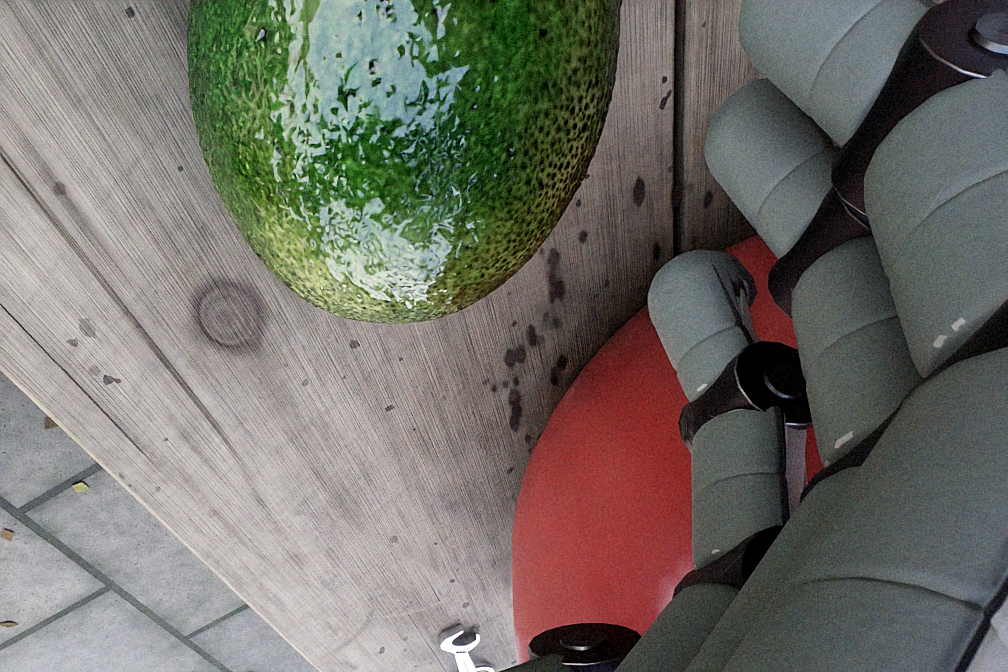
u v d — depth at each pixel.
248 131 0.112
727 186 0.098
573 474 0.205
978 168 0.056
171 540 1.530
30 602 1.530
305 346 0.214
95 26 0.142
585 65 0.107
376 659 0.369
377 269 0.121
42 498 1.337
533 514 0.227
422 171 0.107
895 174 0.062
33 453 1.257
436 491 0.284
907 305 0.059
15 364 0.188
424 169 0.106
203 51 0.114
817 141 0.087
